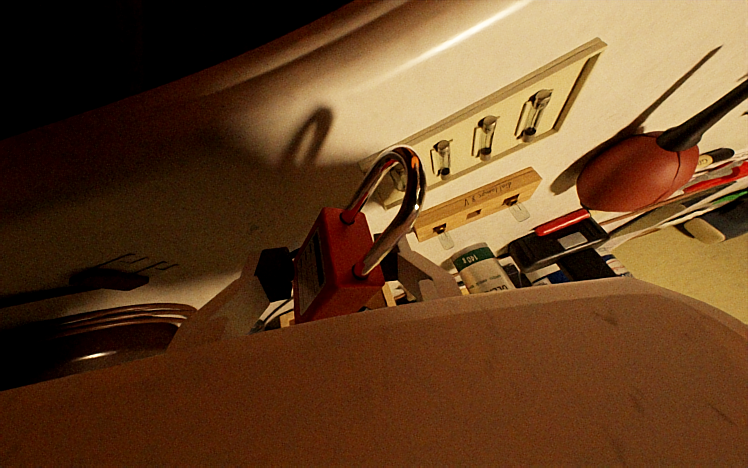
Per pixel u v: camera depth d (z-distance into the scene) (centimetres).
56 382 7.1
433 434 5.5
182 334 8.5
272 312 30.3
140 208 12.2
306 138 11.5
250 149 11.2
